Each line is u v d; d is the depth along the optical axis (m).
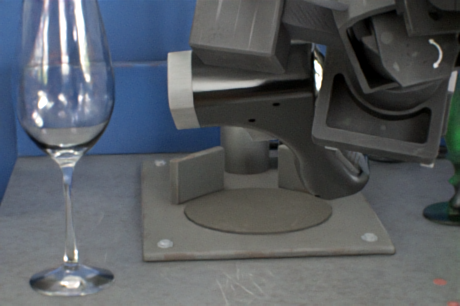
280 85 0.771
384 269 1.043
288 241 1.089
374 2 0.599
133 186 1.285
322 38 0.649
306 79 0.770
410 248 1.094
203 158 1.212
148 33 1.409
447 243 1.106
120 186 1.286
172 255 1.062
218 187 1.237
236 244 1.082
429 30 0.579
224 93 0.774
